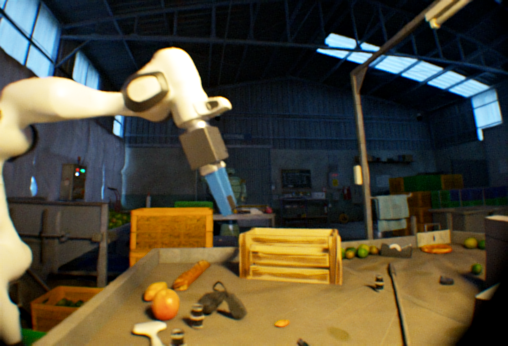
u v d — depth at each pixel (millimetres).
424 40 6621
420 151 9929
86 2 4523
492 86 7477
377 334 565
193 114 570
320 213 8957
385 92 9842
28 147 659
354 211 9151
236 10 5731
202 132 554
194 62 7638
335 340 559
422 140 10107
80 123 5480
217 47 7096
